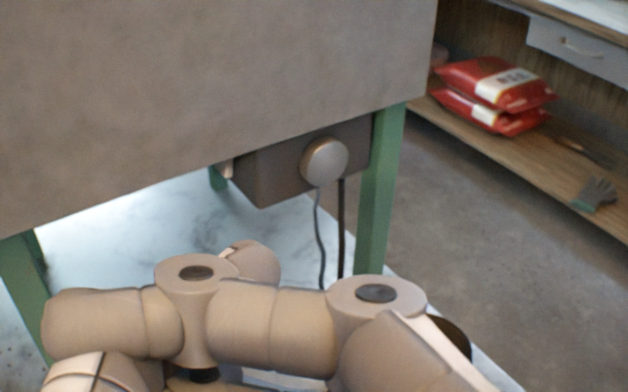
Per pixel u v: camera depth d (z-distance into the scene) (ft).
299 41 0.998
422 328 0.271
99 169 0.899
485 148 6.774
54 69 0.760
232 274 0.329
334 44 1.050
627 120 6.858
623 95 6.775
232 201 2.547
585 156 6.705
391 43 1.137
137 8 0.785
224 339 0.302
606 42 4.667
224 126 1.006
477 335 5.164
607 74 4.788
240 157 1.209
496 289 5.657
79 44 0.763
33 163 0.820
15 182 0.817
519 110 6.549
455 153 7.806
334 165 1.235
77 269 2.163
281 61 1.000
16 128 0.772
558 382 4.702
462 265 5.948
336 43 1.051
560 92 7.649
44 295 1.001
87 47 0.773
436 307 5.455
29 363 1.779
